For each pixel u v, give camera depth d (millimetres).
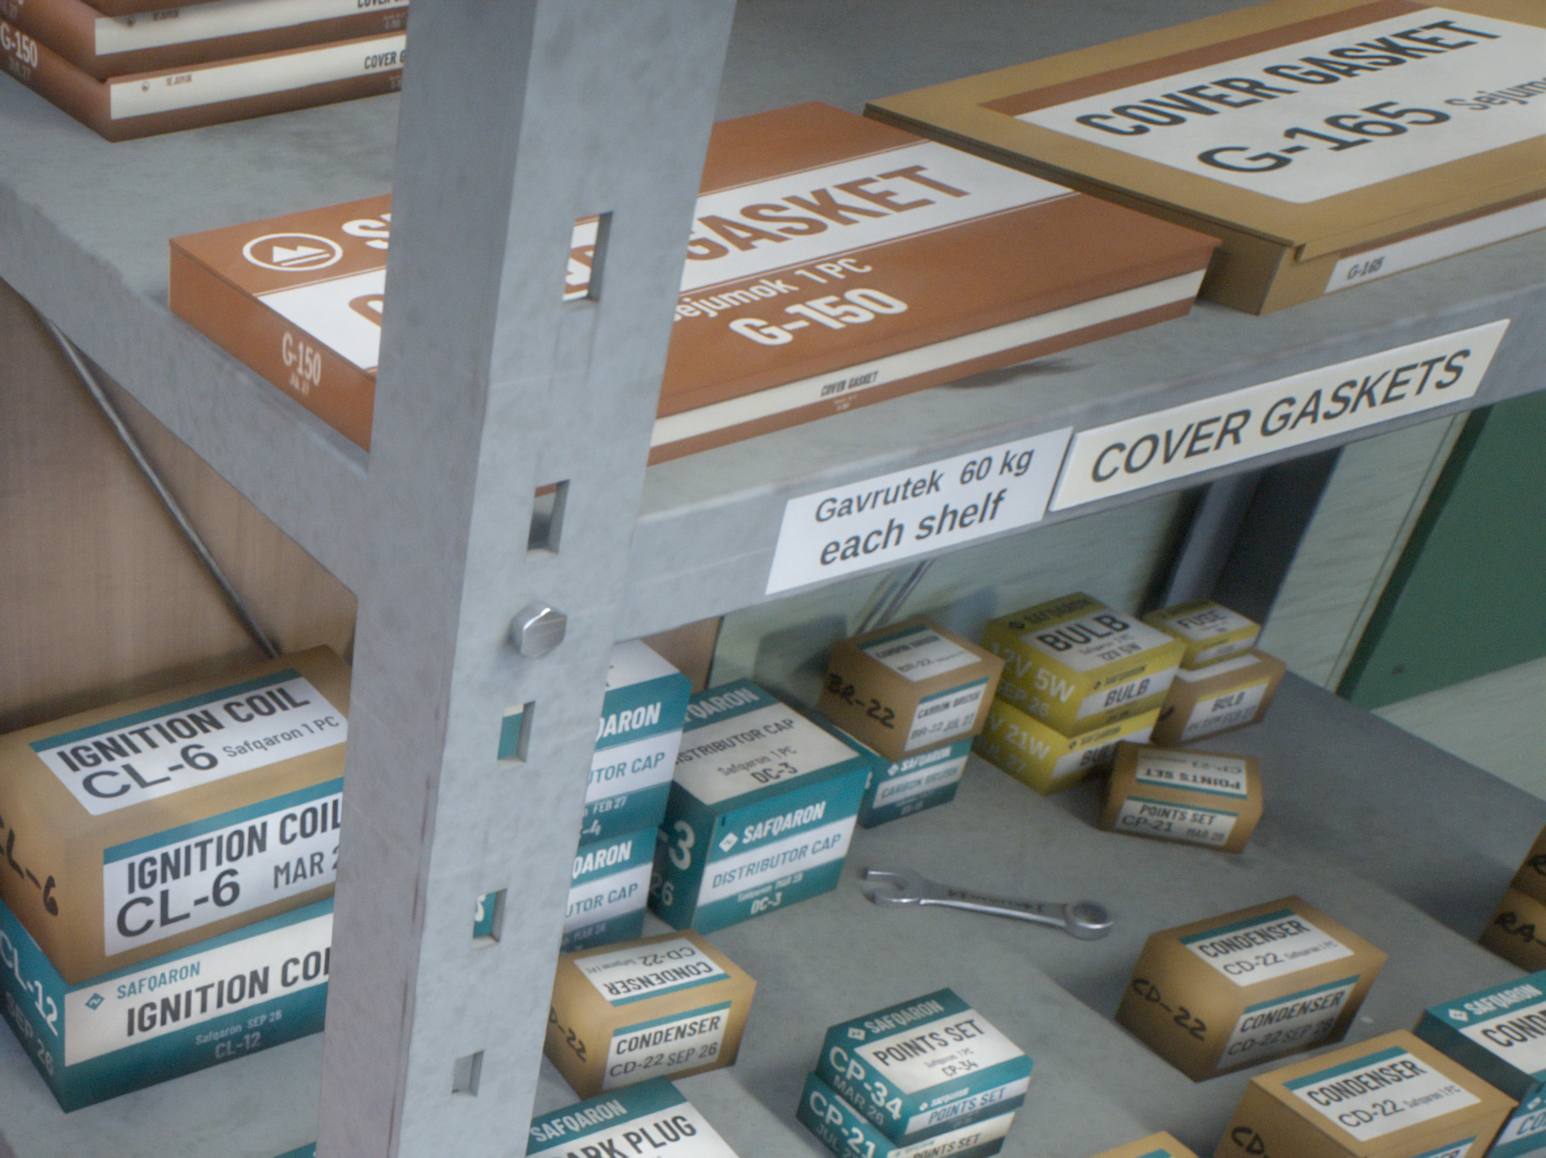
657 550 423
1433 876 1037
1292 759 1120
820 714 1082
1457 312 488
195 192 573
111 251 538
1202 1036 911
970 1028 867
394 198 387
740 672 1116
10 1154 889
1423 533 1294
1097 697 1063
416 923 456
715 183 520
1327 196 497
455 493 393
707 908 993
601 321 376
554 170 353
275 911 890
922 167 524
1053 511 470
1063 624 1092
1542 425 1268
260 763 851
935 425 448
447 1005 474
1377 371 486
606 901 969
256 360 475
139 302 517
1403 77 561
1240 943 918
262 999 916
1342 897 1025
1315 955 911
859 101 622
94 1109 906
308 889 893
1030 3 693
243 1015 917
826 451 439
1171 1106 907
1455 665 1388
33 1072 926
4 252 596
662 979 900
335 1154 536
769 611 1097
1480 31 588
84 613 904
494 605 406
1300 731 1142
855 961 988
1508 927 981
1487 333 494
